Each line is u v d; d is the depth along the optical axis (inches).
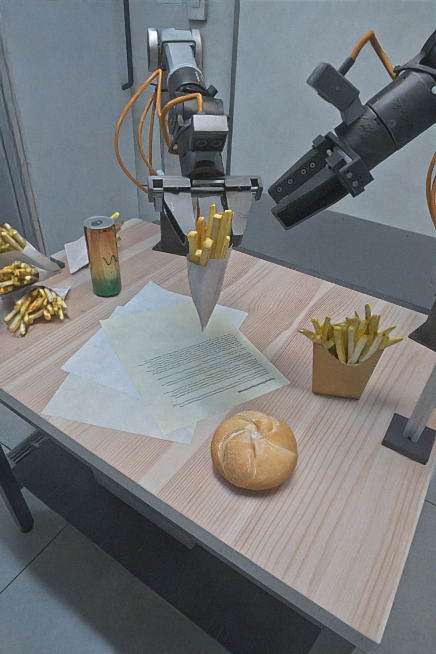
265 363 27.21
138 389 24.86
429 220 54.75
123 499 39.98
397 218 56.85
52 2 53.58
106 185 73.48
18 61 52.81
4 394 24.77
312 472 20.87
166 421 23.05
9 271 28.09
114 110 68.93
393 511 19.32
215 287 19.34
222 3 58.24
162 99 32.27
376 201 57.26
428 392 20.11
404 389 25.81
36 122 58.06
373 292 35.04
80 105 63.08
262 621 32.56
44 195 63.52
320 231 63.90
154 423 22.94
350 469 21.08
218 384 25.50
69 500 40.09
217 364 26.90
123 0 60.78
